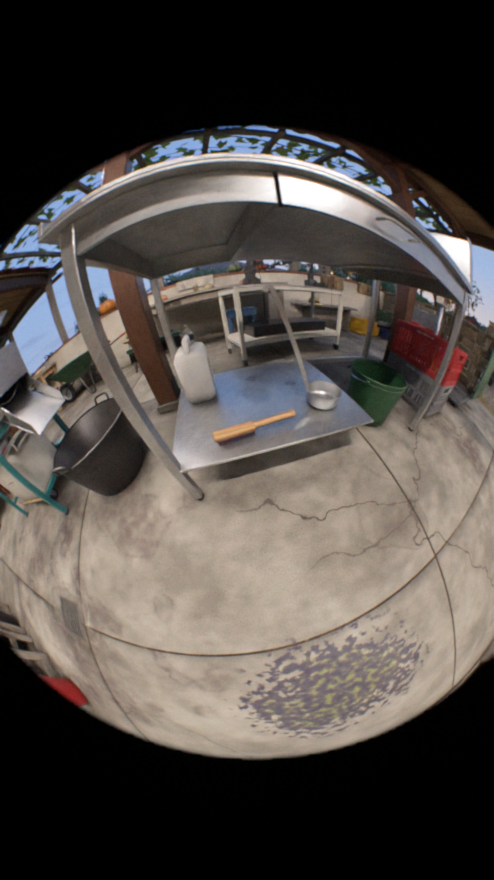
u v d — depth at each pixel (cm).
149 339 68.0
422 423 77.4
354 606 30.4
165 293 152.2
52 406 41.6
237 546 49.6
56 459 44.3
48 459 57.4
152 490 65.5
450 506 41.4
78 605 21.6
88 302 11.4
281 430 53.4
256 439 51.8
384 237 8.7
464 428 69.2
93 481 49.5
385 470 61.5
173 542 50.6
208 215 13.4
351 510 53.2
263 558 46.3
